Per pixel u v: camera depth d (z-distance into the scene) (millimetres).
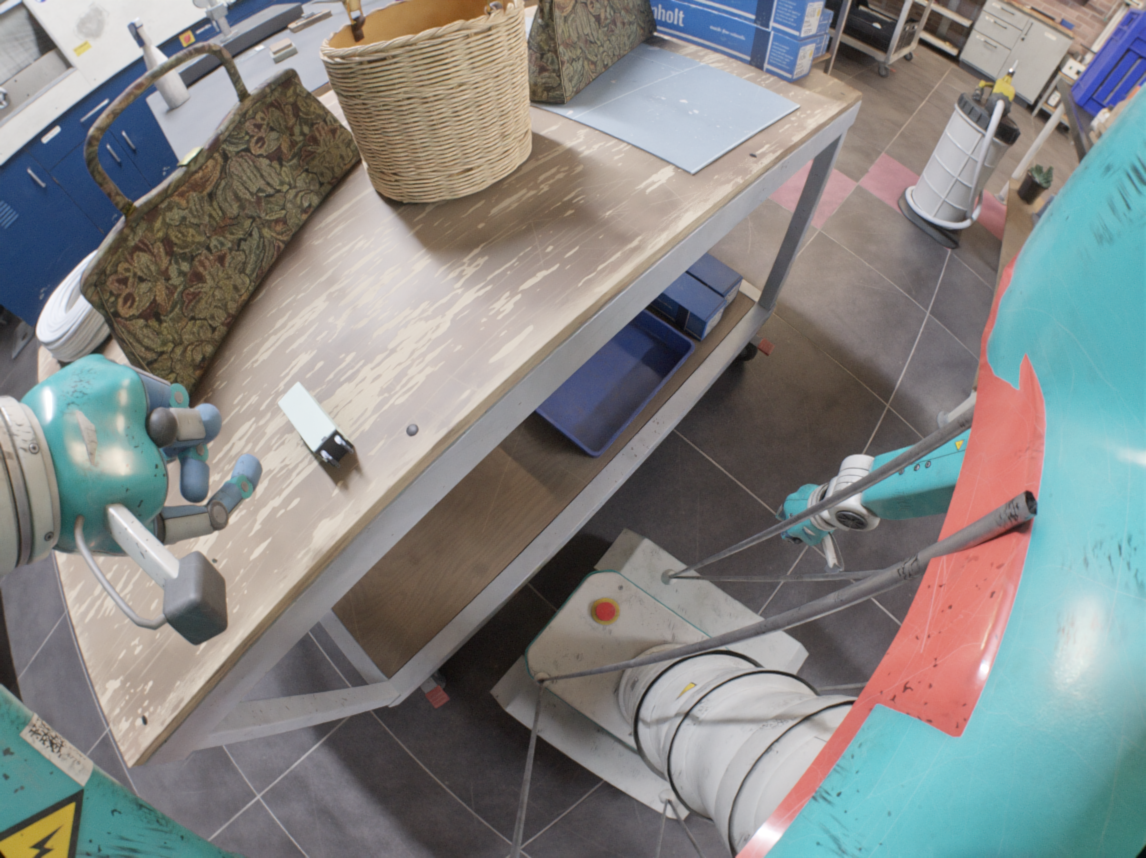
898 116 1956
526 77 348
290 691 893
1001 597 61
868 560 987
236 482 204
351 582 320
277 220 366
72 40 904
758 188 443
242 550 270
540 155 425
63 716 757
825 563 995
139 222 233
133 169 1596
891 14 3024
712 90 488
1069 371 69
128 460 114
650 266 375
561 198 394
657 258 375
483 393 314
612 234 371
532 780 820
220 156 284
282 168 350
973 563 74
